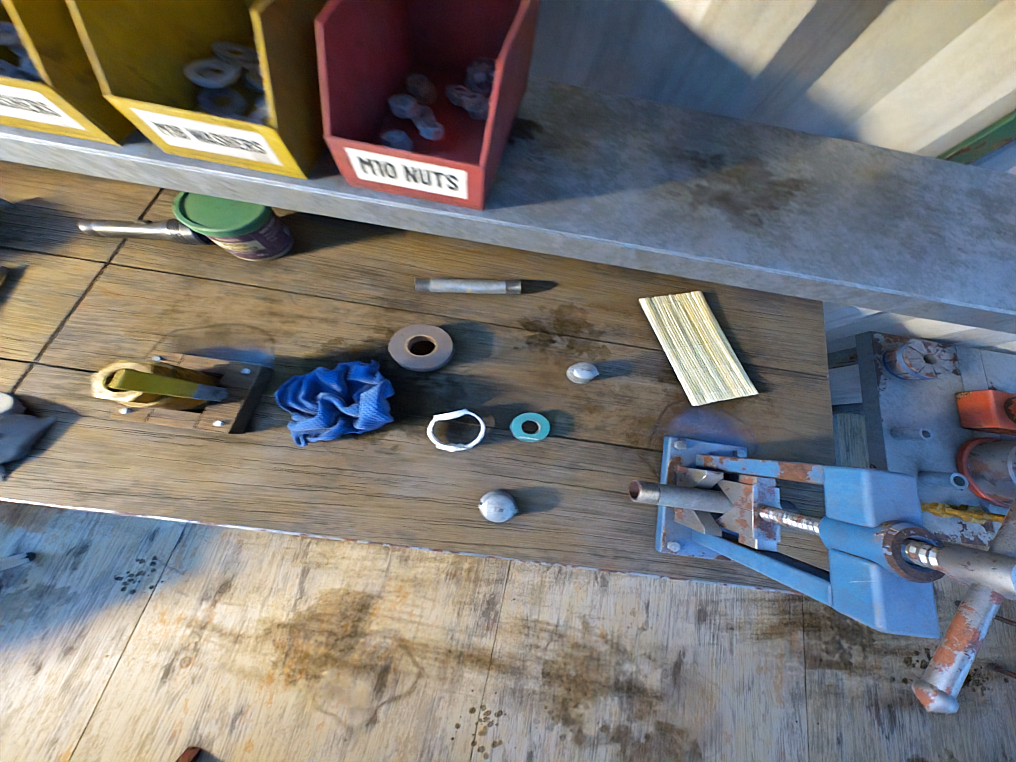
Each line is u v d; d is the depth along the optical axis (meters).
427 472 0.434
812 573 0.284
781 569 0.305
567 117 0.292
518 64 0.226
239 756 0.984
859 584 0.243
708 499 0.388
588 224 0.259
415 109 0.231
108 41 0.193
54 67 0.198
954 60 0.275
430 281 0.489
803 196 0.291
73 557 1.085
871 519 0.248
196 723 0.996
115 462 0.403
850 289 0.273
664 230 0.264
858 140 0.347
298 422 0.405
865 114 0.328
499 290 0.504
